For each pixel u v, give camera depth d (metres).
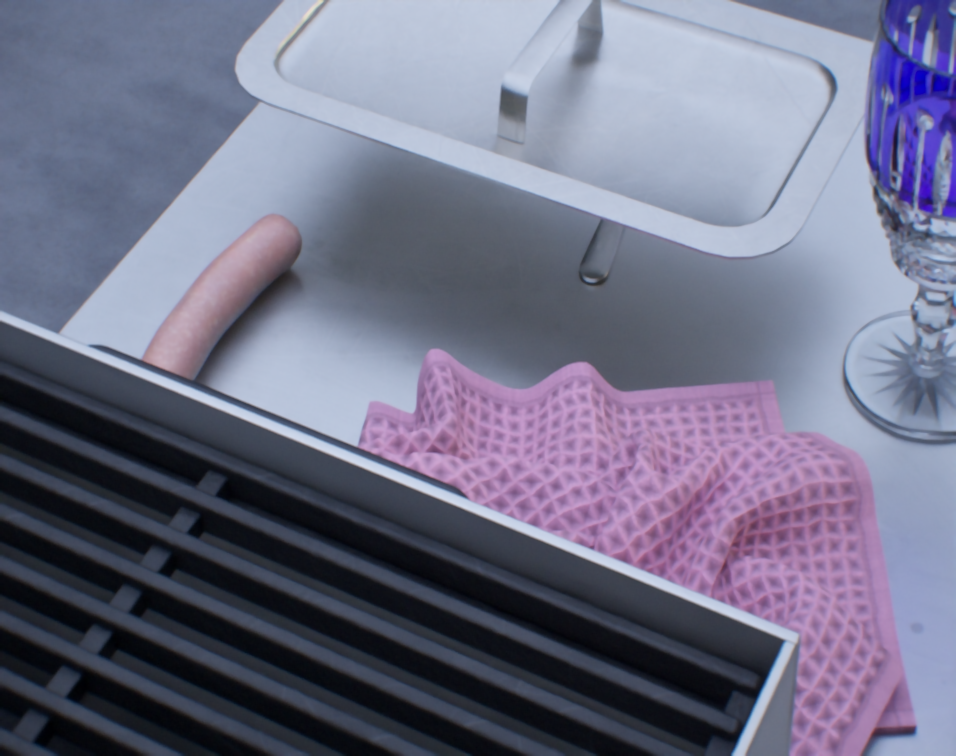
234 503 0.695
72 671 0.637
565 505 0.968
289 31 1.155
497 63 1.140
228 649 0.760
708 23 1.151
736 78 1.126
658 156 1.082
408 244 1.137
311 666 0.636
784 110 1.106
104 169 2.428
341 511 0.675
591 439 1.007
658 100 1.114
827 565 0.968
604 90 1.121
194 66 2.563
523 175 1.064
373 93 1.124
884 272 1.113
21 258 2.323
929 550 0.978
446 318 1.096
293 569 0.672
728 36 1.145
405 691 0.624
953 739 0.904
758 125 1.098
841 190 1.161
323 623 0.651
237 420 0.689
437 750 0.731
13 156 2.449
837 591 0.958
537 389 1.046
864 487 0.975
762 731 0.602
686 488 0.962
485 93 1.122
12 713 0.635
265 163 1.189
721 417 1.036
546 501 0.969
